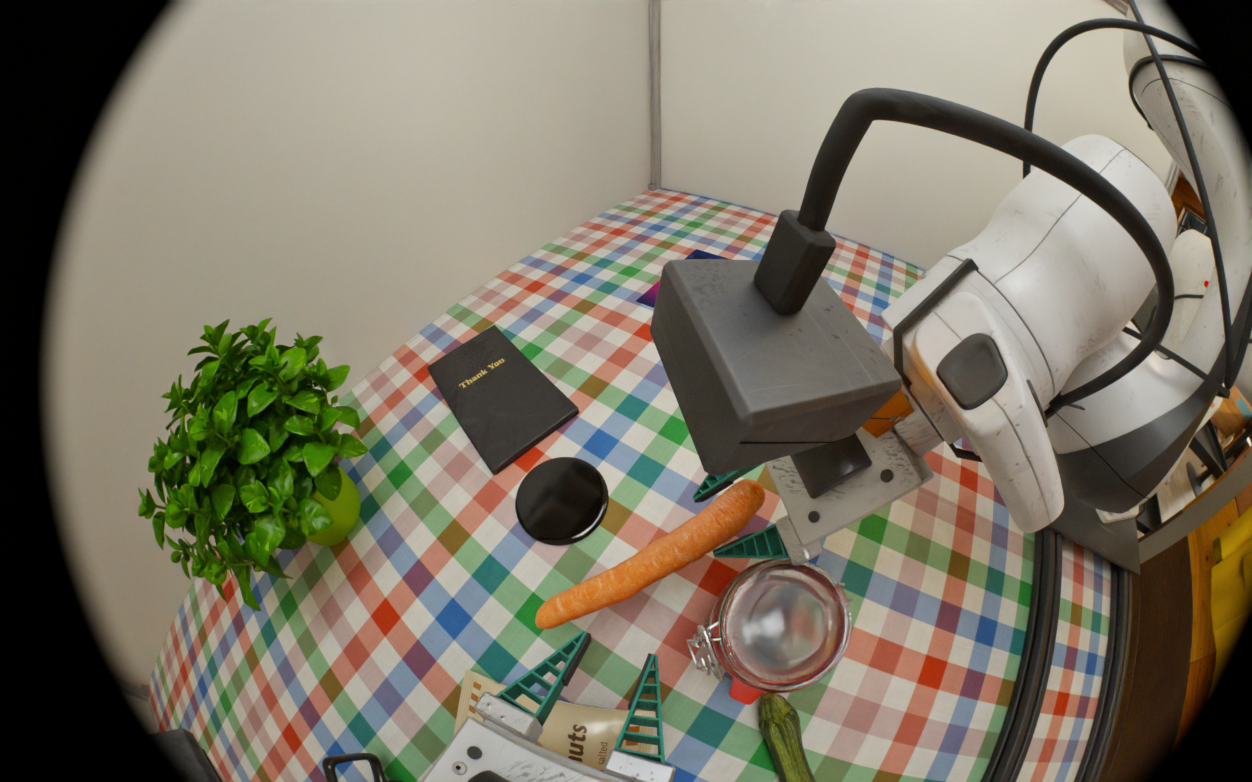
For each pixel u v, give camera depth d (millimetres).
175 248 126
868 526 323
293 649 188
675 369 76
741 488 239
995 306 99
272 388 182
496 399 420
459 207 493
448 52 322
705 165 820
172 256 125
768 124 665
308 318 341
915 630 245
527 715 108
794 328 67
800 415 57
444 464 369
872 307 570
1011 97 327
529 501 340
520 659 242
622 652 253
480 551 307
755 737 199
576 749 174
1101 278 67
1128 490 77
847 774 162
